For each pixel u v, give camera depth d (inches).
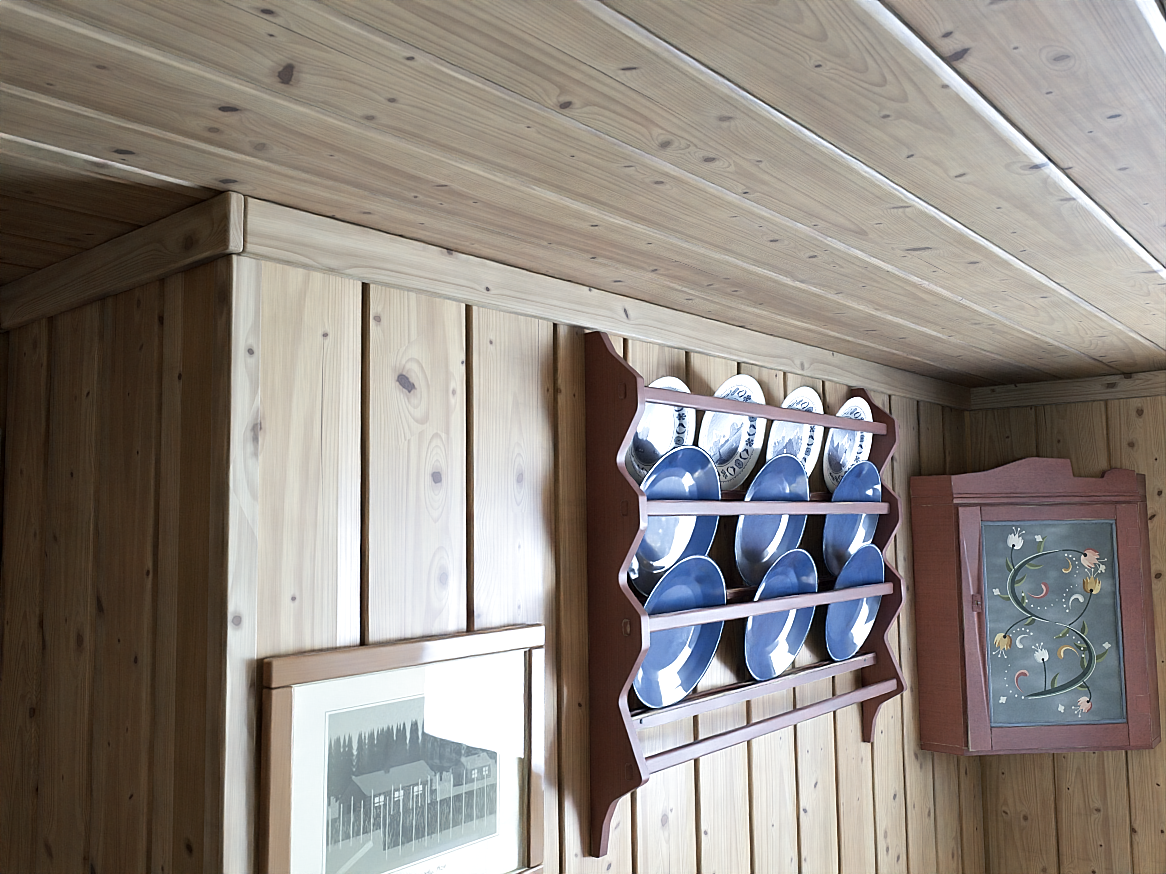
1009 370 97.60
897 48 29.90
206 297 43.82
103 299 51.12
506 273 54.21
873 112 34.63
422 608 49.21
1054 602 94.45
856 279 59.15
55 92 32.19
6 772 55.14
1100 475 102.03
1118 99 33.85
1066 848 102.25
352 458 46.69
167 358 46.00
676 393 61.68
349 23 28.08
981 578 93.66
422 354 50.27
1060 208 45.84
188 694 42.95
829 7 27.44
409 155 38.15
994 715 93.04
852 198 43.99
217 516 41.61
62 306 52.04
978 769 106.81
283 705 41.83
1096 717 93.85
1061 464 95.64
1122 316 71.34
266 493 42.95
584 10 27.42
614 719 57.01
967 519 94.03
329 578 45.14
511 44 29.33
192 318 44.52
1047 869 103.23
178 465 44.63
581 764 57.57
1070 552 95.00
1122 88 32.98
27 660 54.13
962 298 65.42
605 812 57.06
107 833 47.06
